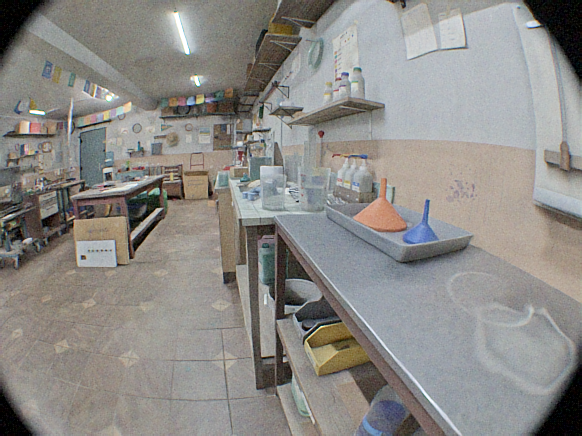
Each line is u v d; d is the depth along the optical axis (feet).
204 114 18.398
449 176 1.974
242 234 6.484
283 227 2.146
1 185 4.875
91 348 3.407
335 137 4.390
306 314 2.698
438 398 0.470
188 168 19.931
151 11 4.631
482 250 1.561
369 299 1.050
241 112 19.119
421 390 0.523
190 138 19.268
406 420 1.285
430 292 1.062
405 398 0.603
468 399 0.421
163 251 8.712
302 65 5.749
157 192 13.429
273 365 3.240
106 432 1.782
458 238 1.476
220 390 3.242
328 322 2.317
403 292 1.088
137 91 12.485
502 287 0.987
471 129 1.602
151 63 9.153
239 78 13.842
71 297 4.856
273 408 2.968
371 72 2.963
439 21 1.469
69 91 8.858
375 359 0.817
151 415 2.439
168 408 2.671
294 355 2.192
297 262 6.622
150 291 5.956
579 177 0.591
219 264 7.948
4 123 6.582
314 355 2.172
